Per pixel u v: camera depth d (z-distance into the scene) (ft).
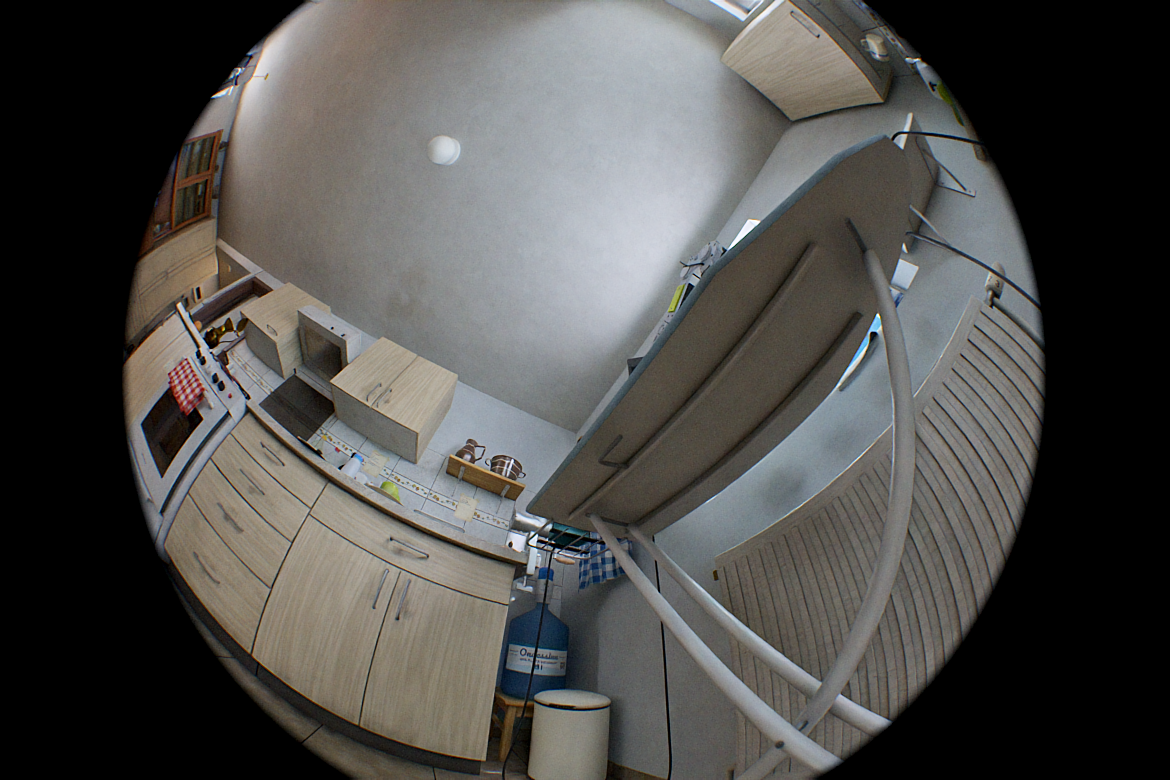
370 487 2.278
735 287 0.920
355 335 3.889
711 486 1.640
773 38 1.027
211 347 1.506
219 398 1.176
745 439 1.359
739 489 2.068
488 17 1.855
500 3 1.631
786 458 1.757
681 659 1.449
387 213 4.200
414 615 1.555
